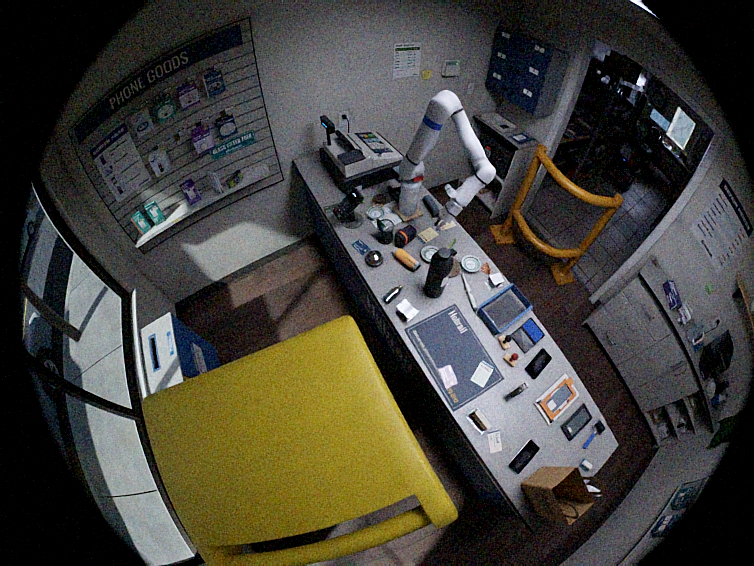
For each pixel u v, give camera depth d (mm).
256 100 1290
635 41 754
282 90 1344
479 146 985
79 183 804
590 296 2361
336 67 1389
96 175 879
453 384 1102
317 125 1683
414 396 1764
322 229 2083
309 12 987
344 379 733
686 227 1169
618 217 3050
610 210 1699
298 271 2426
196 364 1481
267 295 2299
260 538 478
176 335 1376
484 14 1365
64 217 698
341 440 652
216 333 2097
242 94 1207
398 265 1382
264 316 2202
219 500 518
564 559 1077
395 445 653
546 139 2048
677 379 1272
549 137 2007
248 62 1065
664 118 3181
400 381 1996
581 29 1080
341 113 1694
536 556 1205
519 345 1190
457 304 1288
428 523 570
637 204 3291
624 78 1796
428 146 1075
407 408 1897
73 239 809
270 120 1467
